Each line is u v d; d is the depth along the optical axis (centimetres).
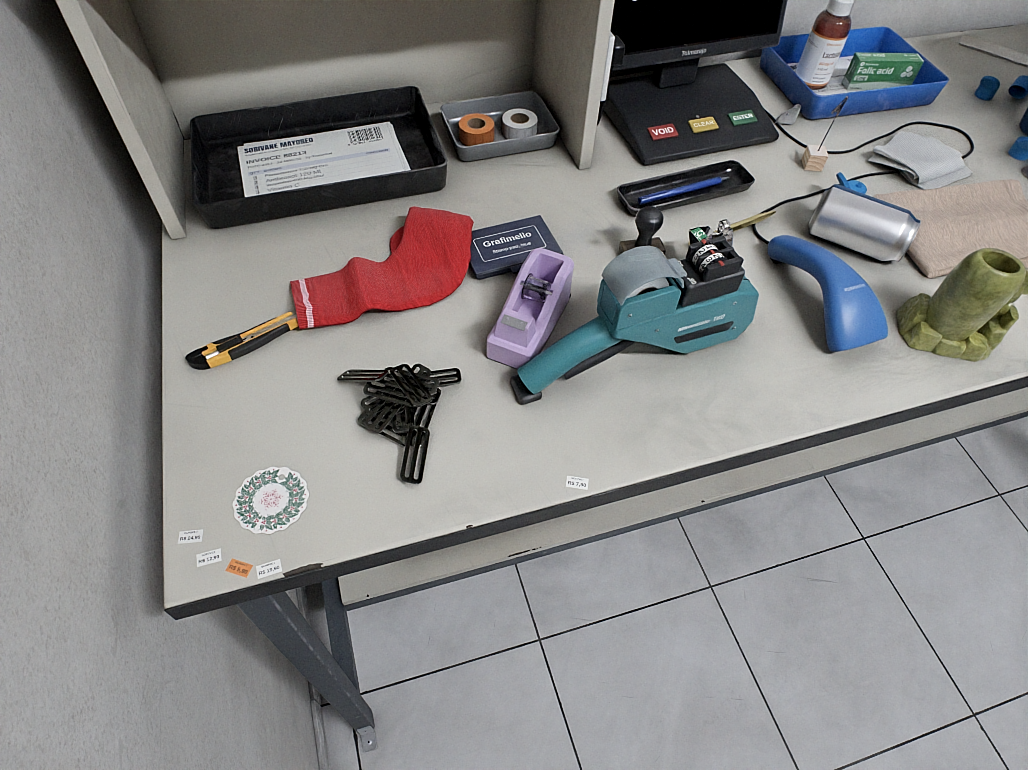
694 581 152.2
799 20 111.3
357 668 139.1
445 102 102.2
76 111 74.5
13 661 41.3
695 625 146.4
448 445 66.9
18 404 48.9
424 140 95.7
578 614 147.1
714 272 64.0
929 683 140.4
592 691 137.9
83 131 75.4
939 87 102.9
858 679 140.6
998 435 177.8
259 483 63.8
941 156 93.8
